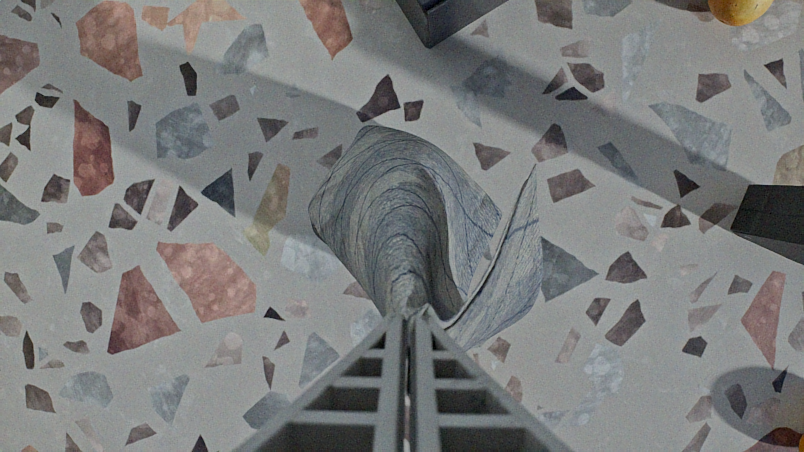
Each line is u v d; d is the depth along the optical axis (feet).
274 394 1.282
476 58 1.190
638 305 1.226
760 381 1.230
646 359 1.236
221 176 1.239
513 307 0.776
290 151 1.227
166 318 1.277
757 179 1.187
